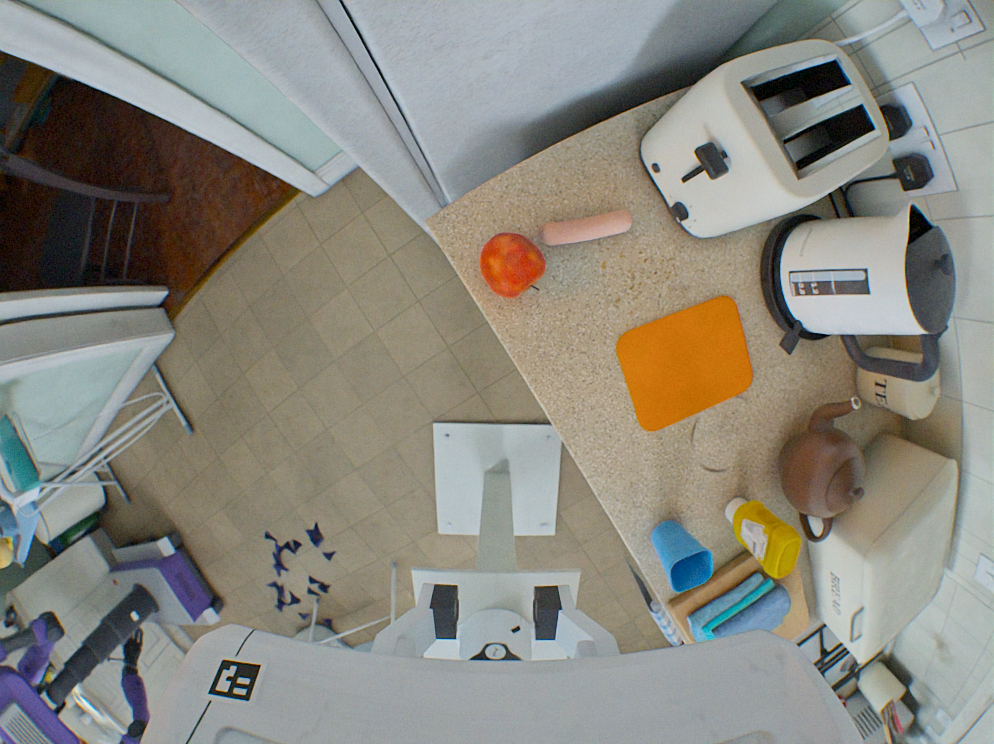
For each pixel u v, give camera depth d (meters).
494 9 0.186
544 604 0.133
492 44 0.229
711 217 0.361
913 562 0.376
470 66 0.248
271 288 1.297
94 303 0.877
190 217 1.203
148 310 1.187
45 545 1.244
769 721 0.065
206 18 0.083
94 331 0.875
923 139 0.228
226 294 1.292
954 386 0.357
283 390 1.390
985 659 0.279
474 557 1.577
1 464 0.521
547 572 0.714
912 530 0.359
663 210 0.434
